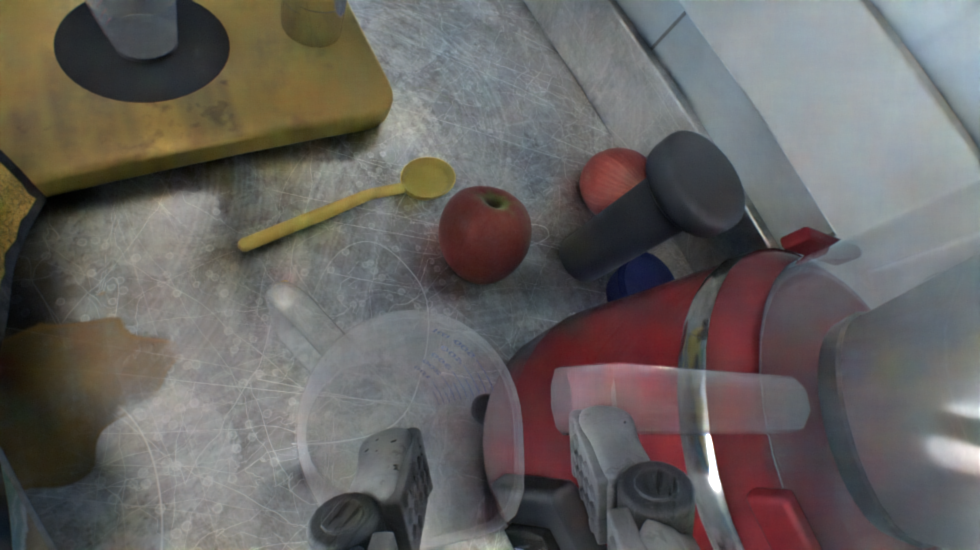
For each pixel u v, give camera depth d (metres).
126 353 0.225
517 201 0.302
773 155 0.367
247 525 0.219
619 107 0.459
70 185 0.227
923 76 0.250
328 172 0.321
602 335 0.211
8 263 0.189
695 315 0.160
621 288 0.351
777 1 0.292
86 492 0.194
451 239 0.287
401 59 0.395
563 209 0.406
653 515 0.063
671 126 0.417
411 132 0.367
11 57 0.225
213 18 0.294
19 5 0.237
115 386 0.217
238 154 0.285
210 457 0.224
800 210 0.362
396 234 0.325
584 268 0.360
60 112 0.227
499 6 0.492
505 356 0.324
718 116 0.396
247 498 0.224
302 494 0.236
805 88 0.298
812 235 0.168
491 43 0.458
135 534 0.197
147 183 0.262
